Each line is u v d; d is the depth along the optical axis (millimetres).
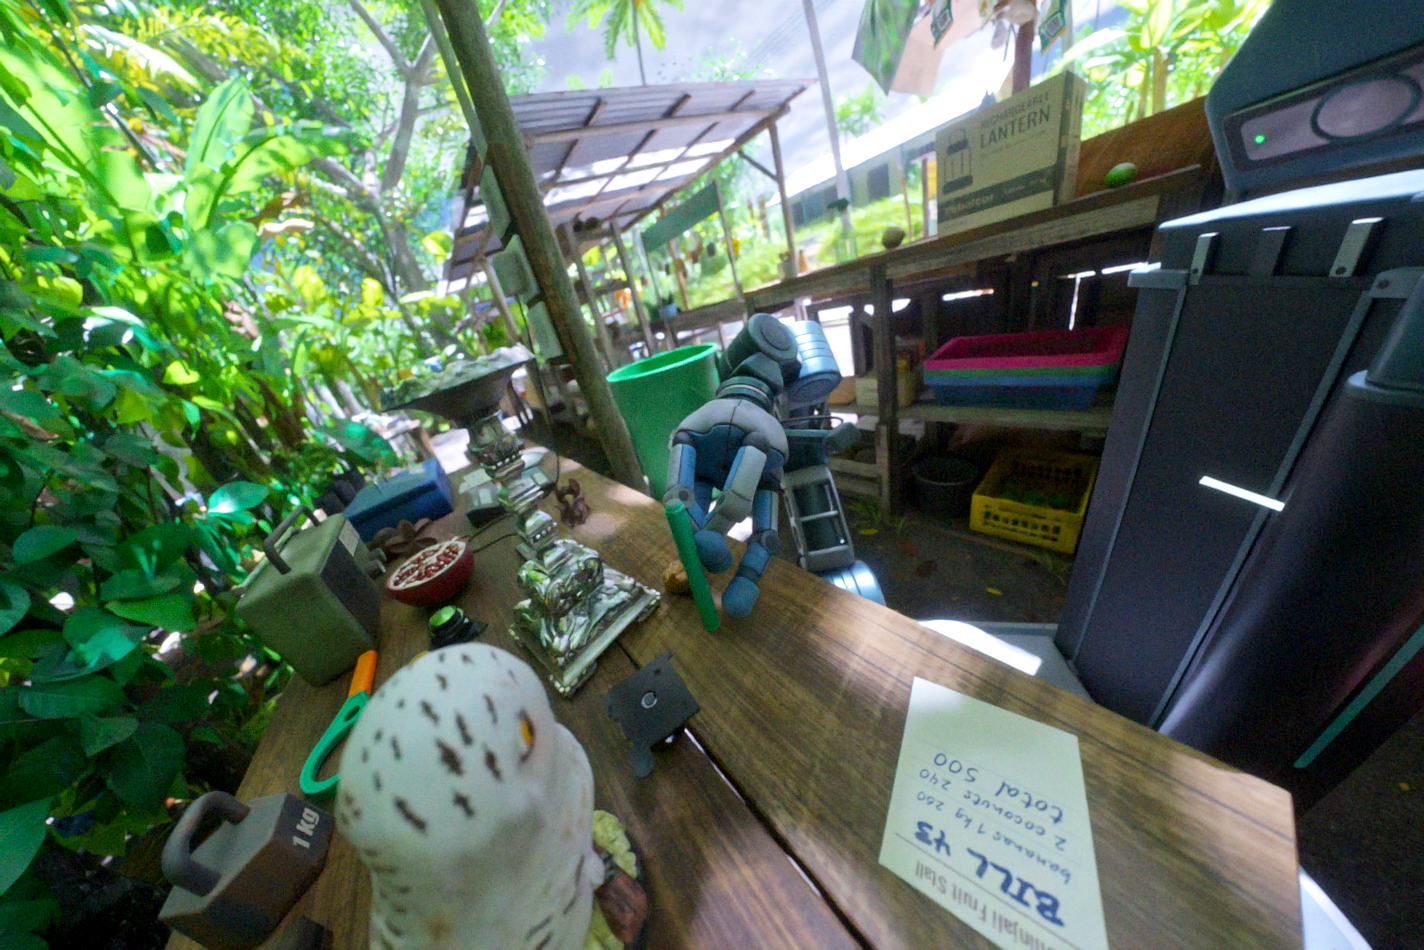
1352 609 175
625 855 157
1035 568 1012
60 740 531
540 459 870
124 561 895
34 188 910
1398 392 146
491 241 3535
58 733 622
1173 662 341
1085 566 455
